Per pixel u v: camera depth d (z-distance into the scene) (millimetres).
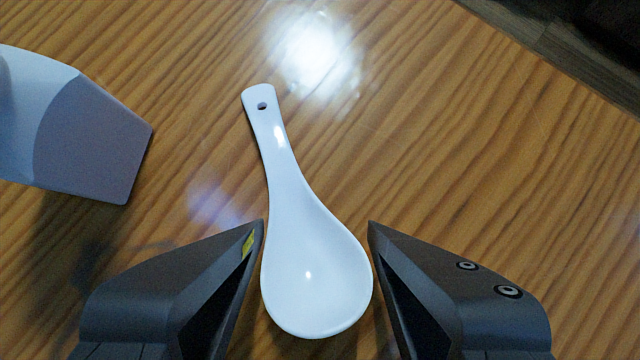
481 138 172
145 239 159
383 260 124
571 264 159
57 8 187
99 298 69
